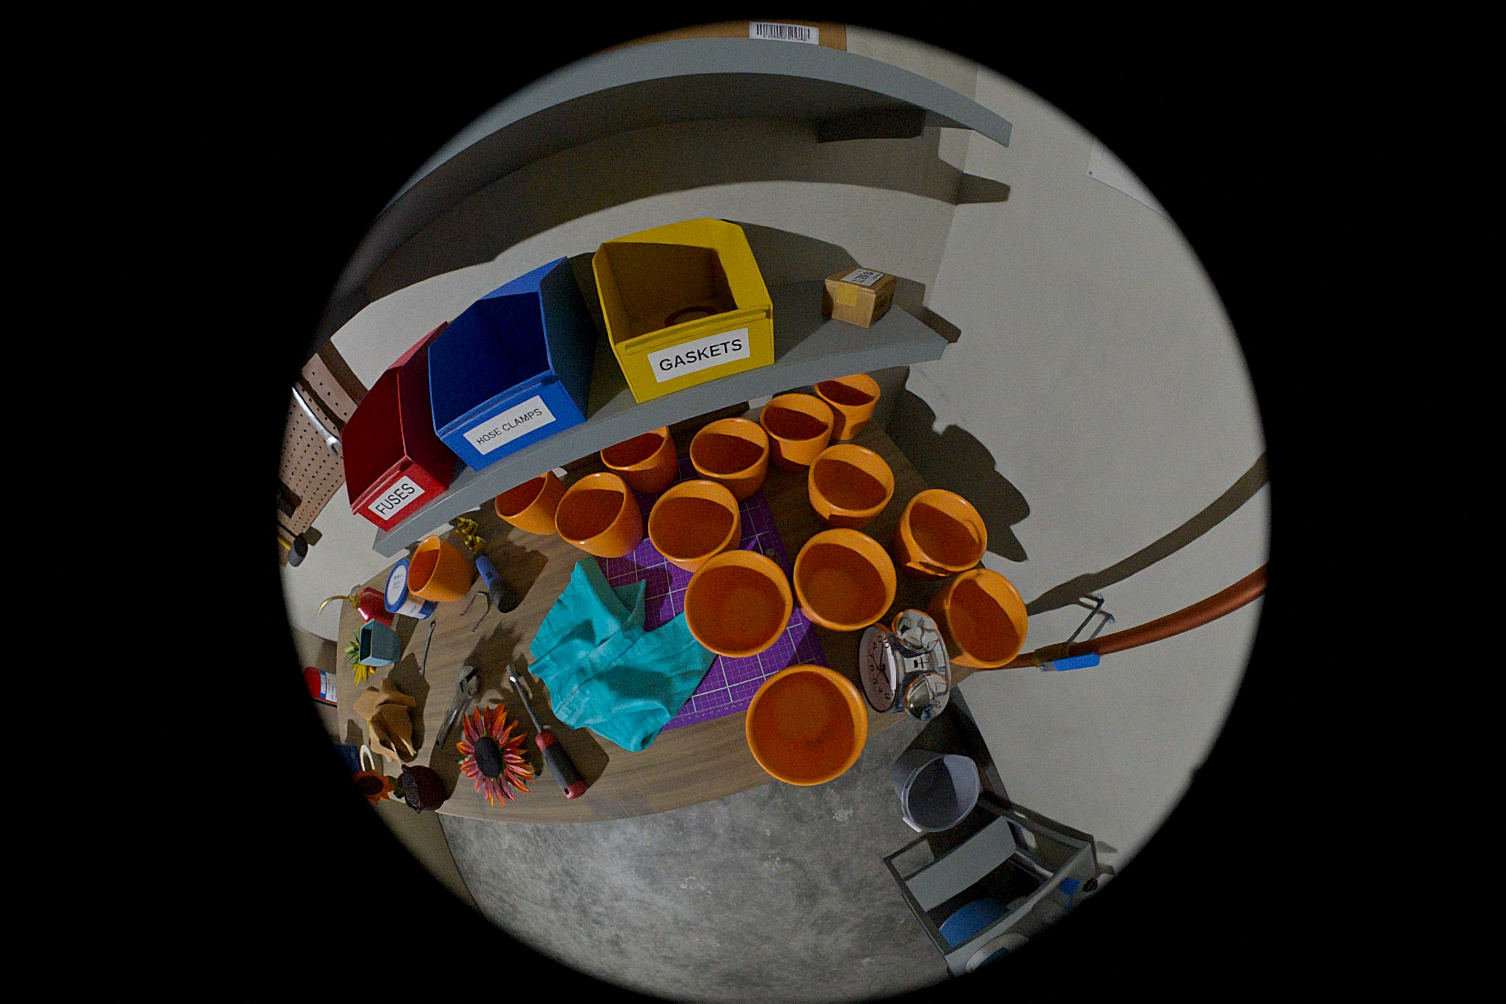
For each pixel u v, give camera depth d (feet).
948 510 1.272
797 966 1.209
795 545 1.452
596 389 0.873
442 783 0.681
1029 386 1.279
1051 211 0.626
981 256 1.142
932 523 1.377
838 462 1.439
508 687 1.063
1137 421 0.750
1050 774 1.493
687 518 1.407
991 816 2.309
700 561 1.083
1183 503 0.596
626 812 0.826
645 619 1.267
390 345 0.576
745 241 0.673
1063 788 1.308
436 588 1.061
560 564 1.418
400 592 0.988
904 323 1.066
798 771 0.758
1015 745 1.984
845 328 1.023
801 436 1.767
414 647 1.083
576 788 0.798
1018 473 1.566
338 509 0.773
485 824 1.990
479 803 0.694
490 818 0.664
